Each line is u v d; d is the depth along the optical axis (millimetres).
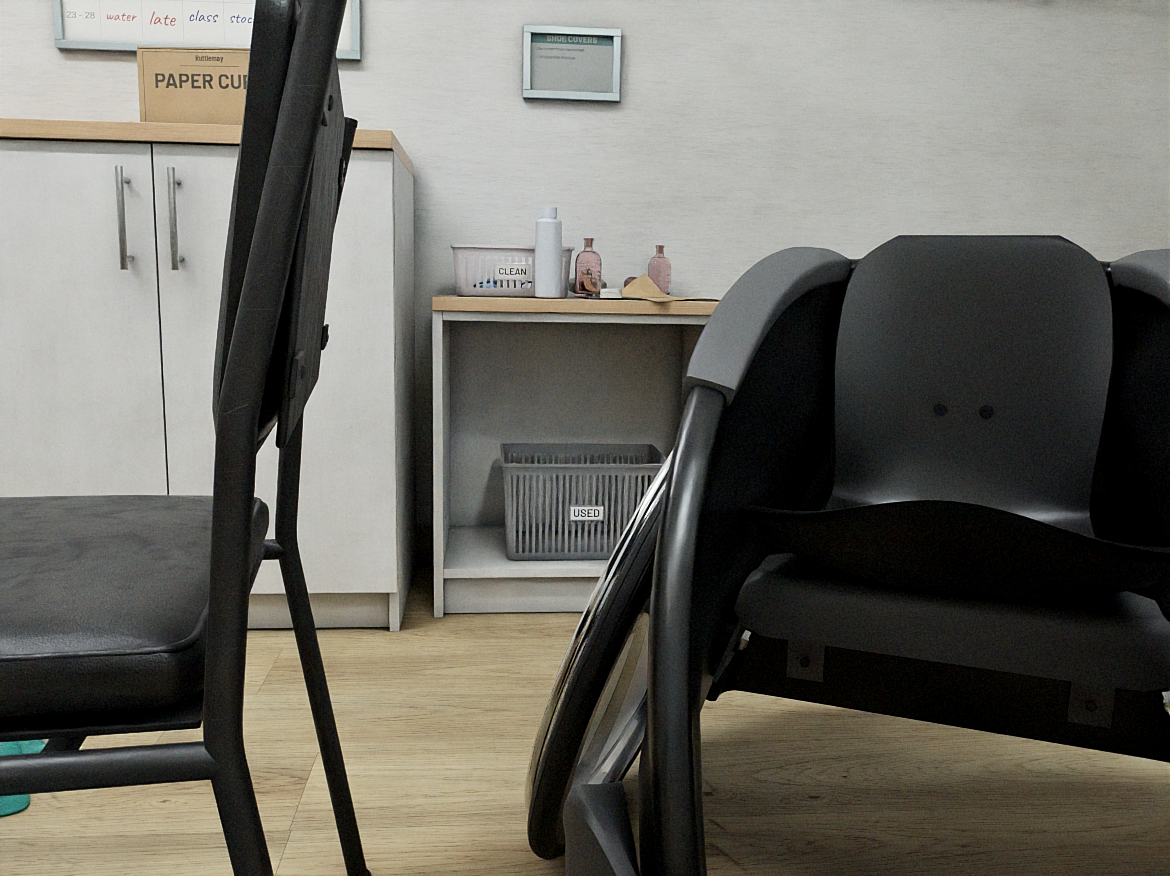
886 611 882
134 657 542
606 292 1861
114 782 525
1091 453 924
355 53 2075
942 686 1126
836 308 1084
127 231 1663
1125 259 938
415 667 1671
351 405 1746
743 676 1214
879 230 2259
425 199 2153
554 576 1931
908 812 1235
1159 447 793
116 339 1690
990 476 987
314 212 579
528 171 2164
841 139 2218
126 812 1198
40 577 633
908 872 1106
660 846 659
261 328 504
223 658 525
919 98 2219
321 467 1758
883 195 2247
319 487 1764
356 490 1771
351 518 1778
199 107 1752
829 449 1122
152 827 1166
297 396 611
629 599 829
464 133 2139
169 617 580
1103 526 1031
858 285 1021
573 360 2214
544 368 2211
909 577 820
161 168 1652
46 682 531
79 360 1689
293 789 1261
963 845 1163
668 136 2181
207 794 1244
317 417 1743
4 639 541
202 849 1124
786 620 917
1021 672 846
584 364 2218
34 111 2050
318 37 487
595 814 643
